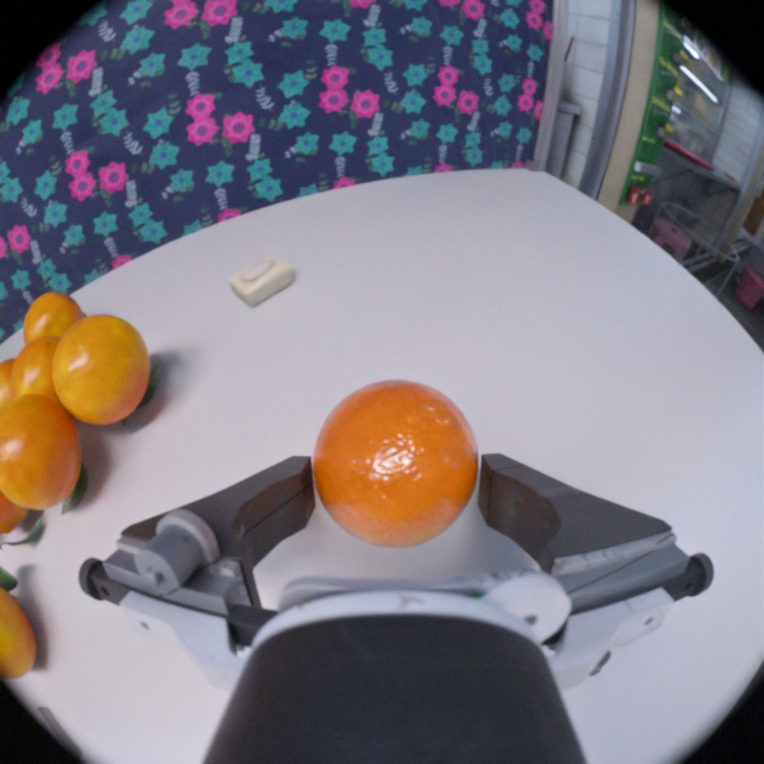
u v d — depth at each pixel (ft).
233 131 1.005
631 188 2.285
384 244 1.096
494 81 1.177
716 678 0.264
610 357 0.795
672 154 3.359
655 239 4.839
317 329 0.861
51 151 0.609
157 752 0.259
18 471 0.354
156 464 0.642
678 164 4.060
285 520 0.402
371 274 0.994
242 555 0.238
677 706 0.264
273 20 0.676
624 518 0.255
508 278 0.983
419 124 1.291
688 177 4.522
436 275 0.987
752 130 2.745
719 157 4.350
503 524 0.398
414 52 0.972
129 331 0.580
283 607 0.164
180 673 0.389
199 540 0.217
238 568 0.230
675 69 1.159
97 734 0.234
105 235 1.031
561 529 0.260
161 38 0.536
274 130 1.079
